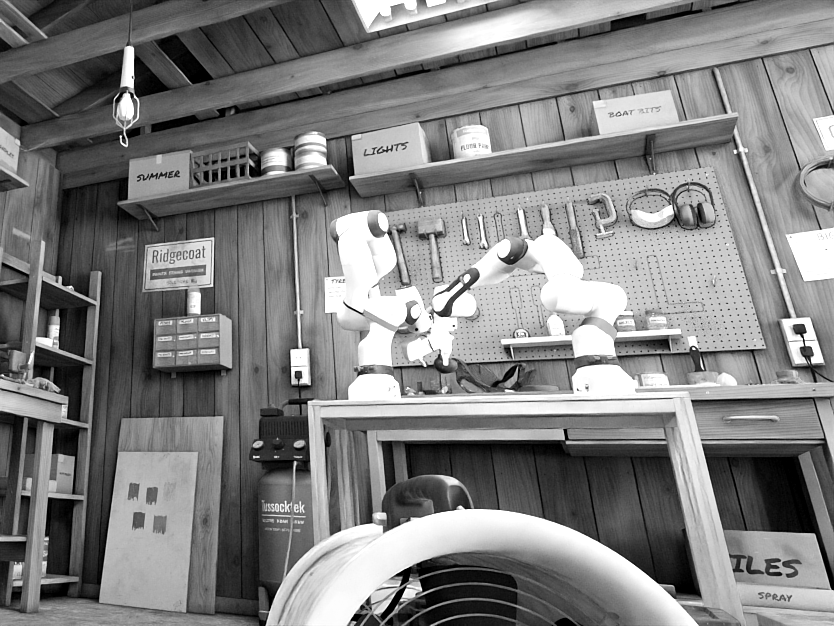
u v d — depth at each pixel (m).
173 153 4.474
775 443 2.466
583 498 3.116
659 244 3.297
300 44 3.990
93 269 4.785
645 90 3.583
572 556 0.659
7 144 4.275
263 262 4.224
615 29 3.852
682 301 3.179
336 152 4.256
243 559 3.685
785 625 1.367
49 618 3.148
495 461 3.319
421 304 2.953
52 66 3.954
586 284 2.431
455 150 3.739
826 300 2.971
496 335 3.480
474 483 3.326
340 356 3.820
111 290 4.658
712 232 3.218
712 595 2.165
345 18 3.768
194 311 4.167
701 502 1.981
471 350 3.508
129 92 2.589
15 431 3.826
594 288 2.418
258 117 4.605
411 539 0.673
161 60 4.189
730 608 1.885
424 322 2.946
